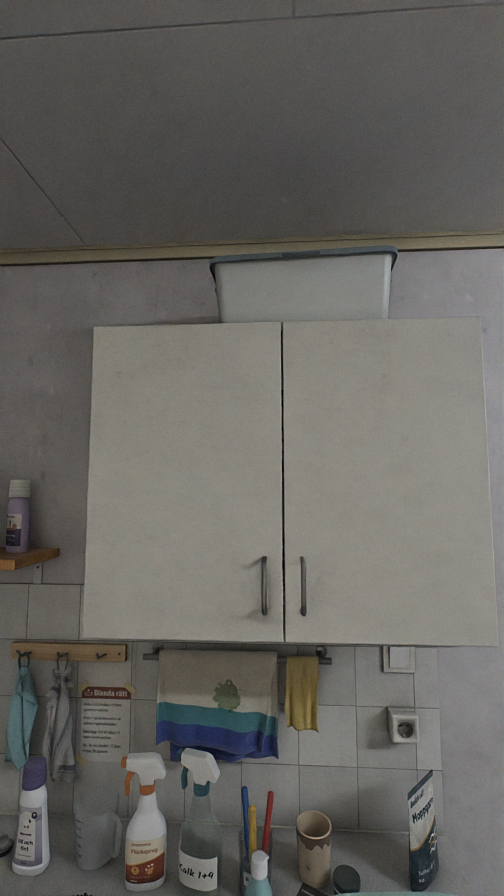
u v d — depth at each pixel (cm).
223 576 80.6
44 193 101.1
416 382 81.8
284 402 83.0
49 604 114.5
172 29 65.1
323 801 105.6
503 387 113.1
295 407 82.8
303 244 119.1
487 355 114.2
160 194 101.5
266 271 89.6
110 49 68.0
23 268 125.2
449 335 82.2
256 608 79.7
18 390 121.7
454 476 79.6
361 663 108.1
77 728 111.0
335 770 106.1
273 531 80.8
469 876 102.6
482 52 68.6
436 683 106.5
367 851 98.3
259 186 98.9
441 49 68.1
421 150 88.4
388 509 79.8
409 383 81.8
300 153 89.2
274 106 78.2
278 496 81.4
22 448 120.0
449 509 79.1
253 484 81.9
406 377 82.0
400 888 89.2
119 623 81.0
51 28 64.9
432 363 81.9
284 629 81.8
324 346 83.6
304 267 88.7
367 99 76.8
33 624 114.3
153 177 96.0
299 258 88.9
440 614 77.5
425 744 105.3
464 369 81.4
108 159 90.7
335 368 83.0
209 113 79.6
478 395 80.8
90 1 61.3
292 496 81.2
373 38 66.4
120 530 82.7
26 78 72.8
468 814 103.9
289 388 83.2
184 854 88.1
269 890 76.4
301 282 88.7
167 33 65.6
